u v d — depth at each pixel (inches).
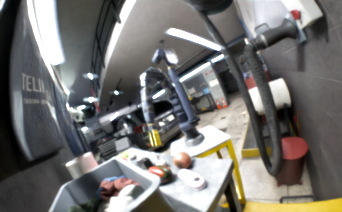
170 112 119.21
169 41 88.02
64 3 43.13
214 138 27.38
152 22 56.34
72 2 47.66
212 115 166.23
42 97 7.65
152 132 19.56
